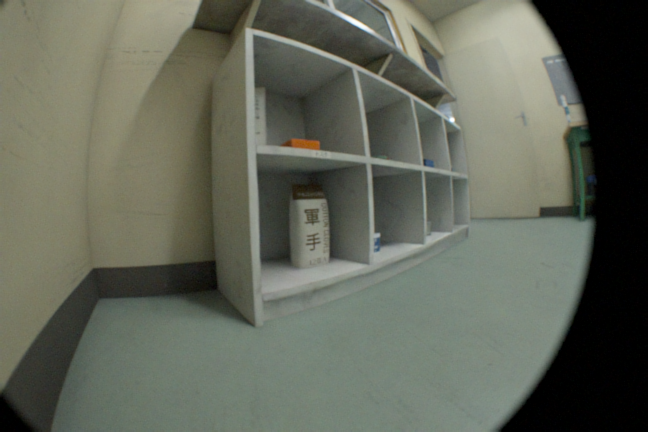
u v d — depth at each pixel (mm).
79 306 383
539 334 156
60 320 268
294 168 739
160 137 686
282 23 744
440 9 1787
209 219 748
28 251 214
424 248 818
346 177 736
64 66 292
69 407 146
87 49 393
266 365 337
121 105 628
